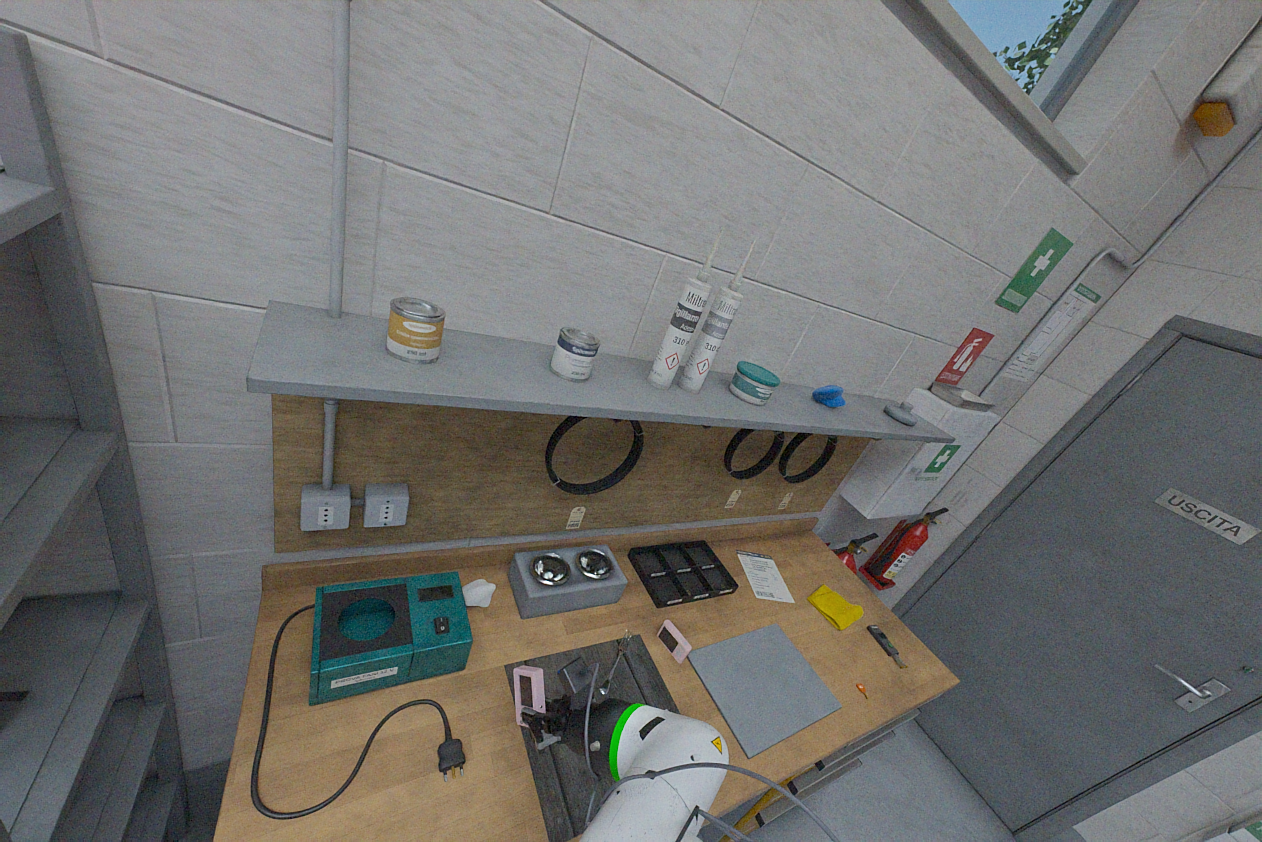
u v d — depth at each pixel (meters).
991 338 1.695
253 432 0.791
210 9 0.528
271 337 0.607
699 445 1.302
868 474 1.798
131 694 0.994
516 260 0.813
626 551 1.436
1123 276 1.858
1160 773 1.777
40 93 0.509
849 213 1.075
